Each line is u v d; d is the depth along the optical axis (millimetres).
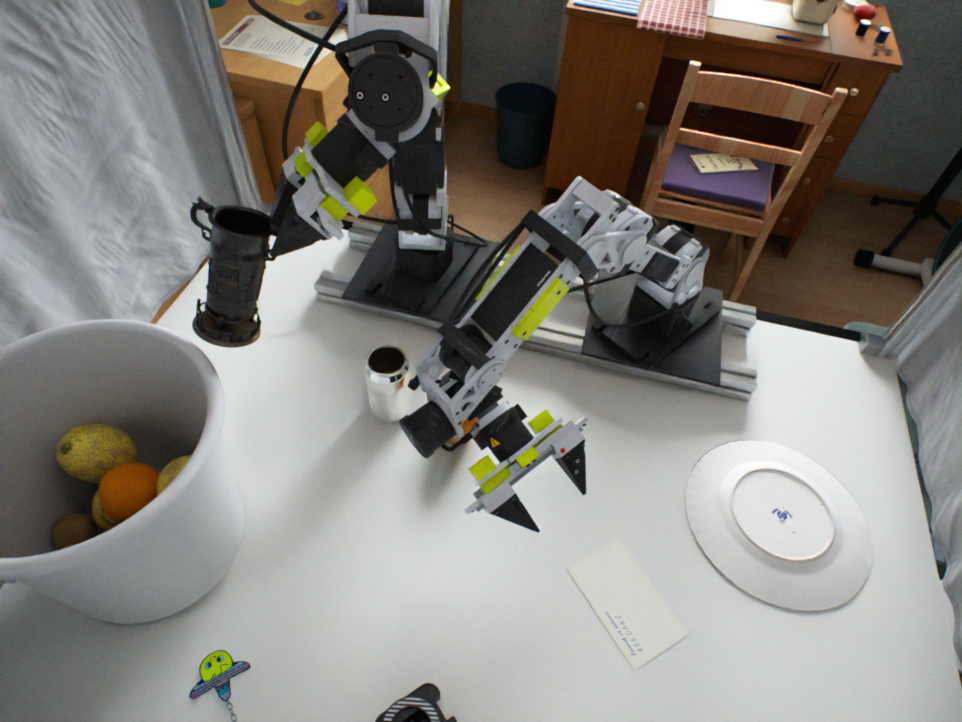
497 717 730
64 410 761
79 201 877
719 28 1908
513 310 729
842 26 1968
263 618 785
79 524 772
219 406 653
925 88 2360
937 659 799
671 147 1723
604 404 1025
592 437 983
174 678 737
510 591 823
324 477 913
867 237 2533
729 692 760
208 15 987
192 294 1131
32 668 736
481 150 2780
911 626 823
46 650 748
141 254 1028
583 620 805
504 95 2633
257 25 1787
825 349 1131
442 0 583
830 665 787
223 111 1092
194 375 712
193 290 1137
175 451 879
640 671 770
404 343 1085
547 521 889
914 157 2552
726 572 852
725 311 1121
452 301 1091
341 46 542
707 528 887
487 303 748
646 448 976
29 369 705
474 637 784
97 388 768
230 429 956
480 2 2581
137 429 835
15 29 731
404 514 883
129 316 1025
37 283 841
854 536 890
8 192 771
